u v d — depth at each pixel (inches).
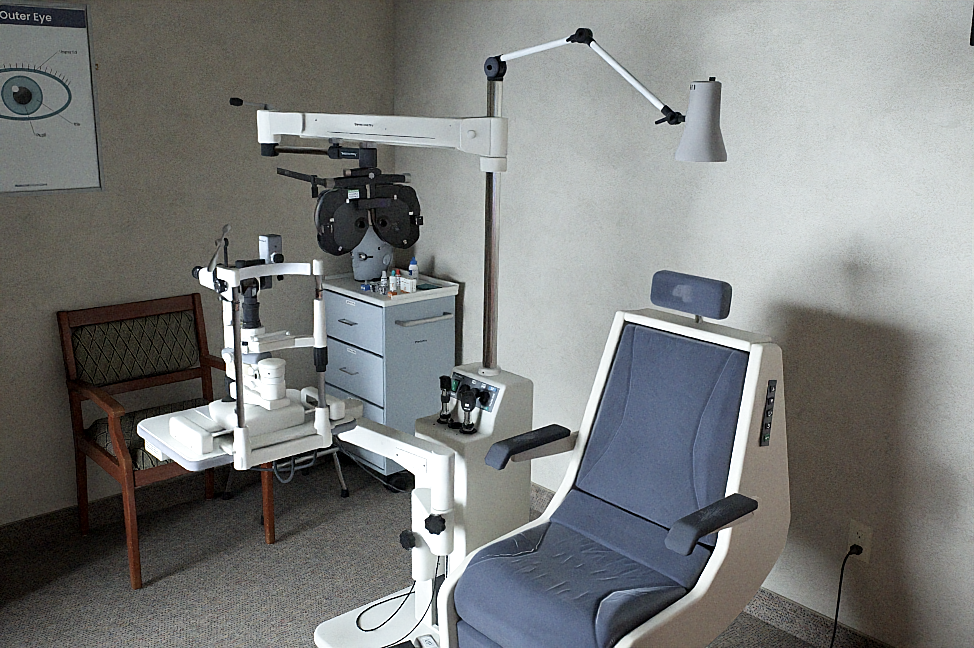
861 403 107.91
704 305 93.54
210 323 150.48
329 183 93.64
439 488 99.90
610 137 129.99
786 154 110.35
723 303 92.17
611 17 126.76
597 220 134.05
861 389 107.66
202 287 148.37
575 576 90.95
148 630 117.49
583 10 130.25
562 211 138.96
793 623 118.73
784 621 119.71
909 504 105.38
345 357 158.70
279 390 93.41
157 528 144.16
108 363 137.41
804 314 111.68
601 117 130.67
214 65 142.66
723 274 119.41
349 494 157.34
